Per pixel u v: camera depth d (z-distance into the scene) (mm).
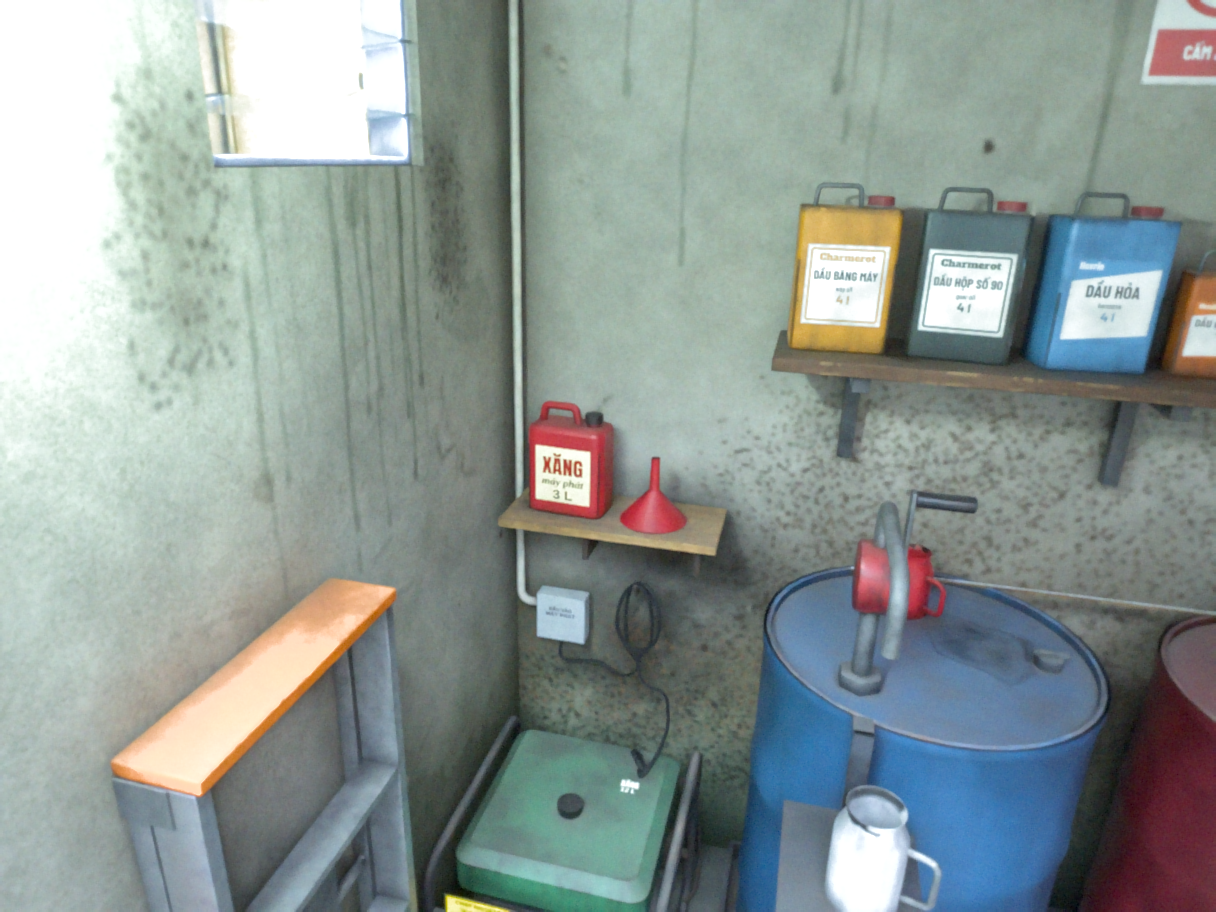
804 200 1571
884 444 1687
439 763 1664
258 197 946
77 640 764
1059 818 1263
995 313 1358
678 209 1636
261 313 974
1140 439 1559
